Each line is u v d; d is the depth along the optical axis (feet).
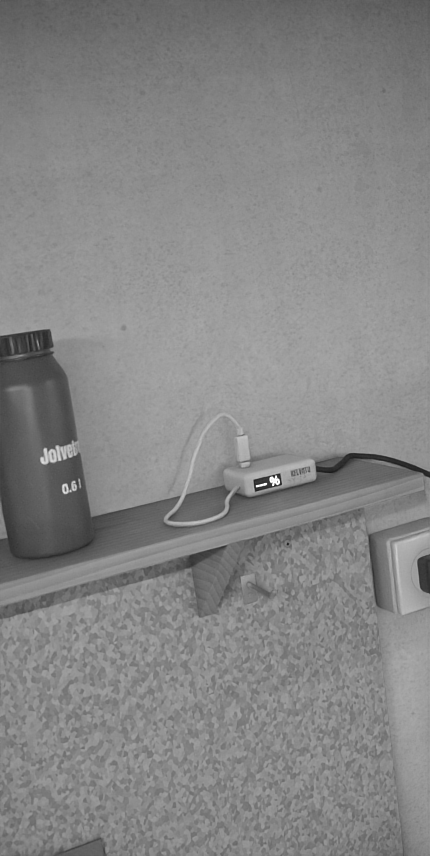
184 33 2.937
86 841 2.887
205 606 2.942
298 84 3.131
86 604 2.826
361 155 3.263
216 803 3.082
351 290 3.289
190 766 3.028
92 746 2.871
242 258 3.092
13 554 2.549
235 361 3.111
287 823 3.214
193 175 2.991
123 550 2.482
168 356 3.005
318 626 3.202
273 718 3.153
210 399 3.082
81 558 2.461
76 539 2.529
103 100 2.840
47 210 2.793
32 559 2.521
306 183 3.175
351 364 3.314
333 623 3.228
